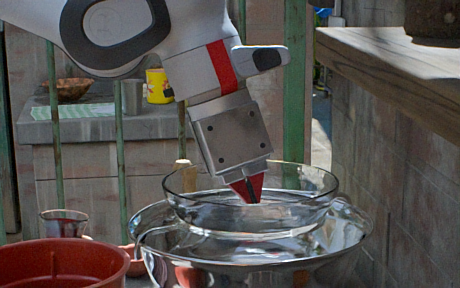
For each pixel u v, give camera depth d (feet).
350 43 1.858
